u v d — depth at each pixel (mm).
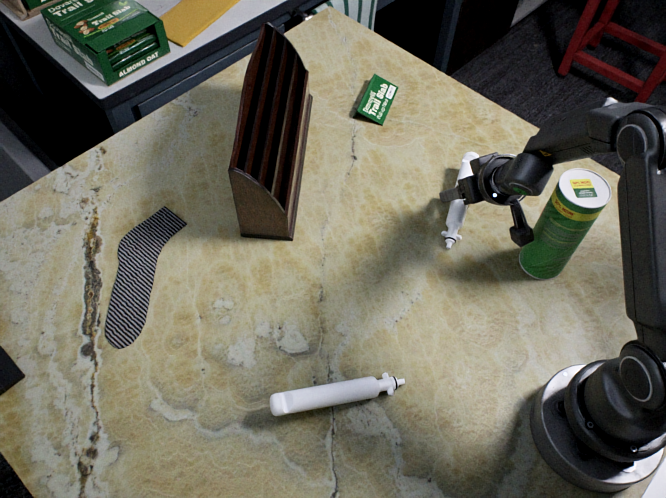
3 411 738
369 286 854
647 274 522
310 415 743
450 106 1079
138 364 777
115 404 746
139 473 699
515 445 729
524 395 766
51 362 776
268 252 884
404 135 1033
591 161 1008
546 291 857
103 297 833
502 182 730
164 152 995
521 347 805
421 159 1001
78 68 1152
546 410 708
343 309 831
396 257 884
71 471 699
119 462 706
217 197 942
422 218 928
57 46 1188
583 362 795
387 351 796
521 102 2399
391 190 960
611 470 670
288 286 850
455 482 702
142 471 701
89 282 846
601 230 924
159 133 1020
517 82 2469
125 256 870
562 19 2730
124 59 1120
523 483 704
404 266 875
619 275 876
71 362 776
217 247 887
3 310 818
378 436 730
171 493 687
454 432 736
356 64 1141
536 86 2457
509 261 885
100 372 769
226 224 912
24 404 743
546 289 859
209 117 1046
